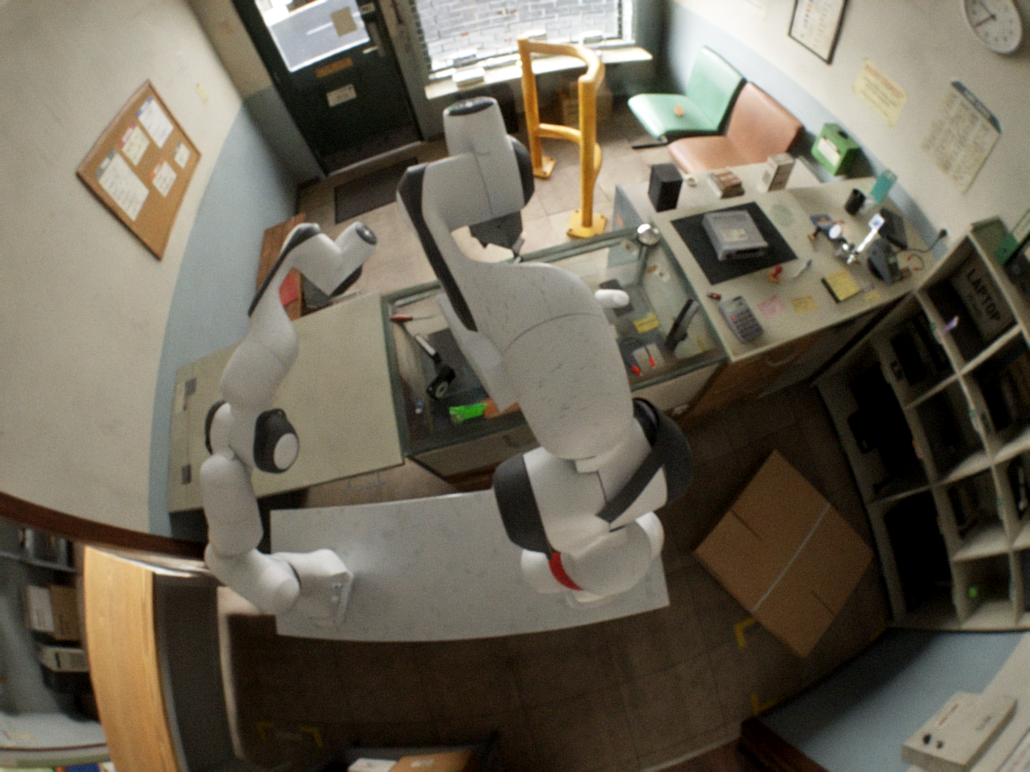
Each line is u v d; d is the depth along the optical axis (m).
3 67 0.358
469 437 1.140
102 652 0.908
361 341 1.319
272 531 1.079
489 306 0.396
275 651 1.693
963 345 0.894
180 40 1.491
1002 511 0.622
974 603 0.721
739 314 1.154
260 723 1.478
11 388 0.580
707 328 1.179
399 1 2.064
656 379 1.136
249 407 0.644
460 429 1.153
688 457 0.382
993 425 0.751
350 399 1.233
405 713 1.514
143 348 1.231
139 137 1.241
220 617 1.790
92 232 0.990
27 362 0.657
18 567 1.471
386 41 2.401
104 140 1.010
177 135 1.547
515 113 2.985
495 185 0.483
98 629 0.959
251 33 1.968
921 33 0.674
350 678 1.615
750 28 1.714
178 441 1.257
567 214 2.685
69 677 1.272
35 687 0.953
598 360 0.344
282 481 1.142
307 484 1.129
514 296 0.382
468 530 1.026
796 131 1.694
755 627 1.472
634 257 1.655
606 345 0.356
